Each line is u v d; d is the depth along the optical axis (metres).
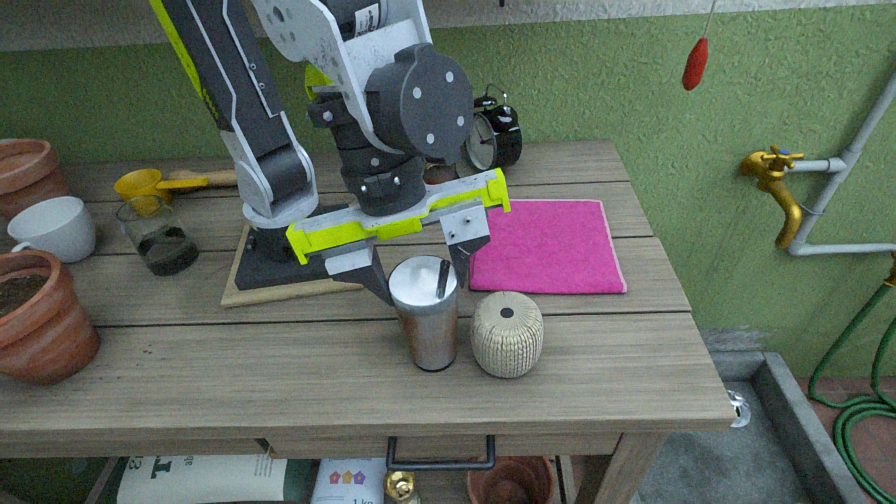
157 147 0.865
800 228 0.960
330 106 0.310
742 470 1.162
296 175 0.531
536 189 0.728
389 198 0.350
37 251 0.495
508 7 0.692
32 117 0.825
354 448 0.559
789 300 1.152
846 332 1.123
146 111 0.815
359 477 0.986
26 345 0.456
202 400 0.485
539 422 0.451
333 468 1.003
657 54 0.738
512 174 0.762
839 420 1.281
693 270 1.081
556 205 0.680
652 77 0.764
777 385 1.213
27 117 0.825
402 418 0.458
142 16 0.706
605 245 0.612
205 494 0.973
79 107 0.810
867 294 1.133
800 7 0.689
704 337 1.261
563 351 0.505
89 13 0.704
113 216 0.737
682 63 0.748
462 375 0.490
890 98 0.754
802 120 0.815
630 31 0.714
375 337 0.533
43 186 0.675
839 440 1.241
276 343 0.534
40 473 0.996
